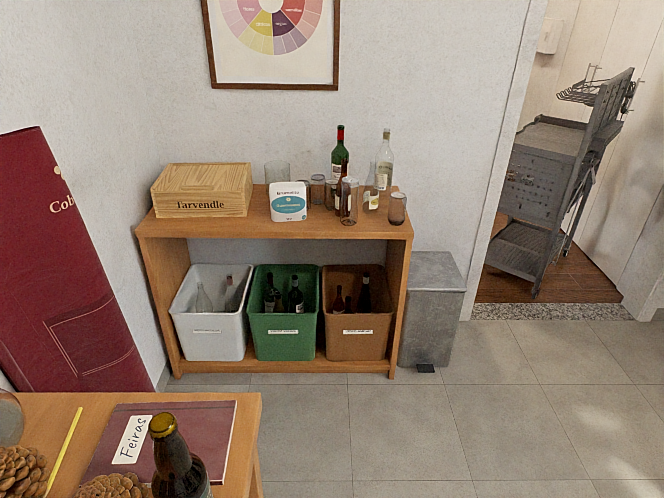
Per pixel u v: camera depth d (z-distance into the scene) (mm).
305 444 1708
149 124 1740
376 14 1567
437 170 1894
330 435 1744
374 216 1666
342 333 1866
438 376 2017
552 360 2117
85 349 1102
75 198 1227
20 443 699
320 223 1609
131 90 1576
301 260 2121
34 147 877
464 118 1774
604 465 1655
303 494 1541
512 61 1660
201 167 1769
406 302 1850
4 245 904
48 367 1063
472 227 2052
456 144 1833
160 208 1603
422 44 1623
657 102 2322
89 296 1050
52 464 670
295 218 1614
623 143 2585
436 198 1967
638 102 2463
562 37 3258
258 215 1656
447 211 2004
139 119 1646
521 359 2119
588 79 2933
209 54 1611
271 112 1749
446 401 1897
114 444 688
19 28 998
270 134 1797
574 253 2977
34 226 927
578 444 1729
